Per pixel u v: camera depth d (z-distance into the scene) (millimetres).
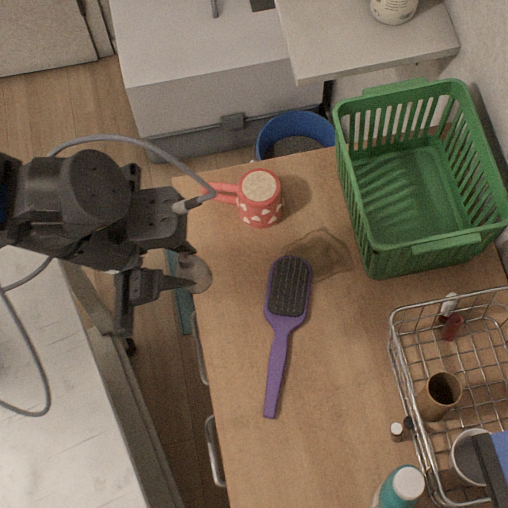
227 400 1050
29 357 1082
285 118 2048
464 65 1122
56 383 1066
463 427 1022
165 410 1934
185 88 1920
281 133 2092
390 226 1144
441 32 1134
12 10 2109
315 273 1119
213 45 1878
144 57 1869
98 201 614
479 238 973
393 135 1208
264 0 1922
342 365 1065
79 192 602
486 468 683
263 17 1907
